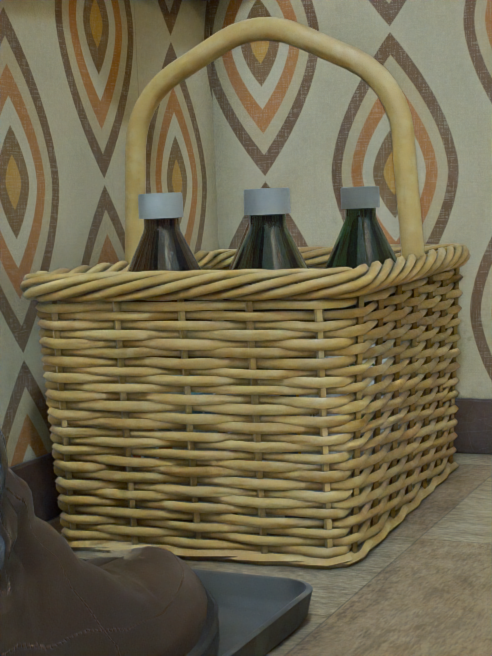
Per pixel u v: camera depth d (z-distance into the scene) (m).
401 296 0.913
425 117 1.173
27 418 0.974
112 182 1.087
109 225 1.083
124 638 0.588
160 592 0.635
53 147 1.004
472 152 1.158
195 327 0.840
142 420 0.869
